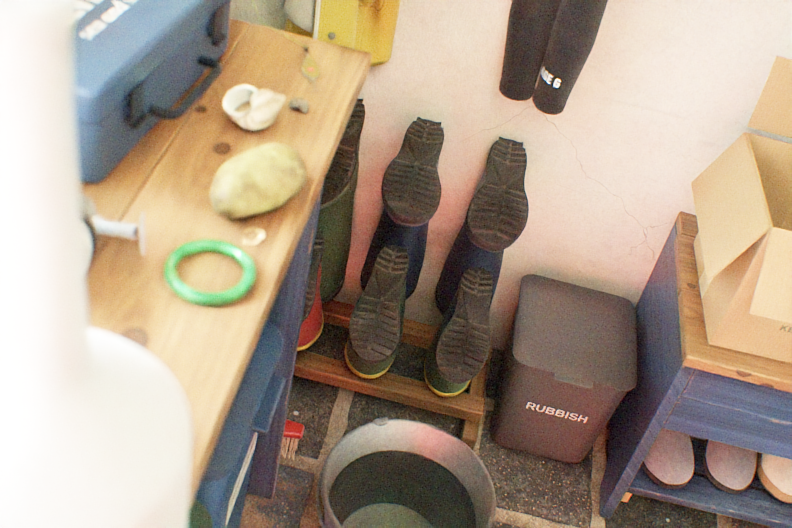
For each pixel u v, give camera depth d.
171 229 0.853
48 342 0.446
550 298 1.840
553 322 1.791
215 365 0.745
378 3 1.578
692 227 1.753
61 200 0.404
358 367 1.824
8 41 0.343
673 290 1.691
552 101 1.612
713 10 1.543
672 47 1.596
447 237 1.923
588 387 1.693
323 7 1.457
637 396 1.749
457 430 1.895
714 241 1.476
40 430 0.469
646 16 1.570
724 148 1.695
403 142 1.692
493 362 2.054
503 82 1.638
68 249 0.423
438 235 1.924
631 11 1.570
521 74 1.607
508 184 1.657
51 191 0.397
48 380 0.461
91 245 0.760
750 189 1.459
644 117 1.685
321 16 1.465
